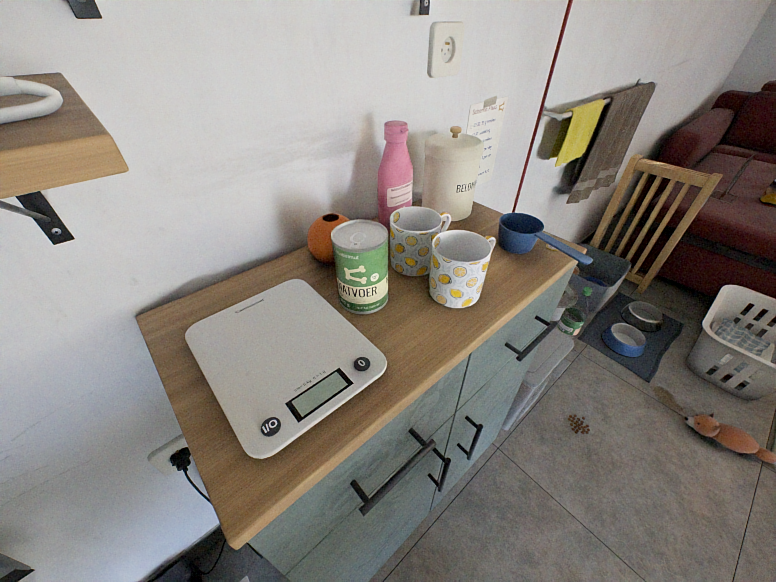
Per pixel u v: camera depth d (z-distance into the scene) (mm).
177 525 774
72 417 489
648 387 1291
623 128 1264
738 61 2420
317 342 401
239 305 450
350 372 369
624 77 1218
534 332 662
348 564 581
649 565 878
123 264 435
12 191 155
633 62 1206
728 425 1113
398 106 605
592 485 1024
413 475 577
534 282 520
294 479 301
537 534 928
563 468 1062
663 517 961
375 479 445
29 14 291
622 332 1491
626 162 1795
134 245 433
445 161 589
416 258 501
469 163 593
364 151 604
